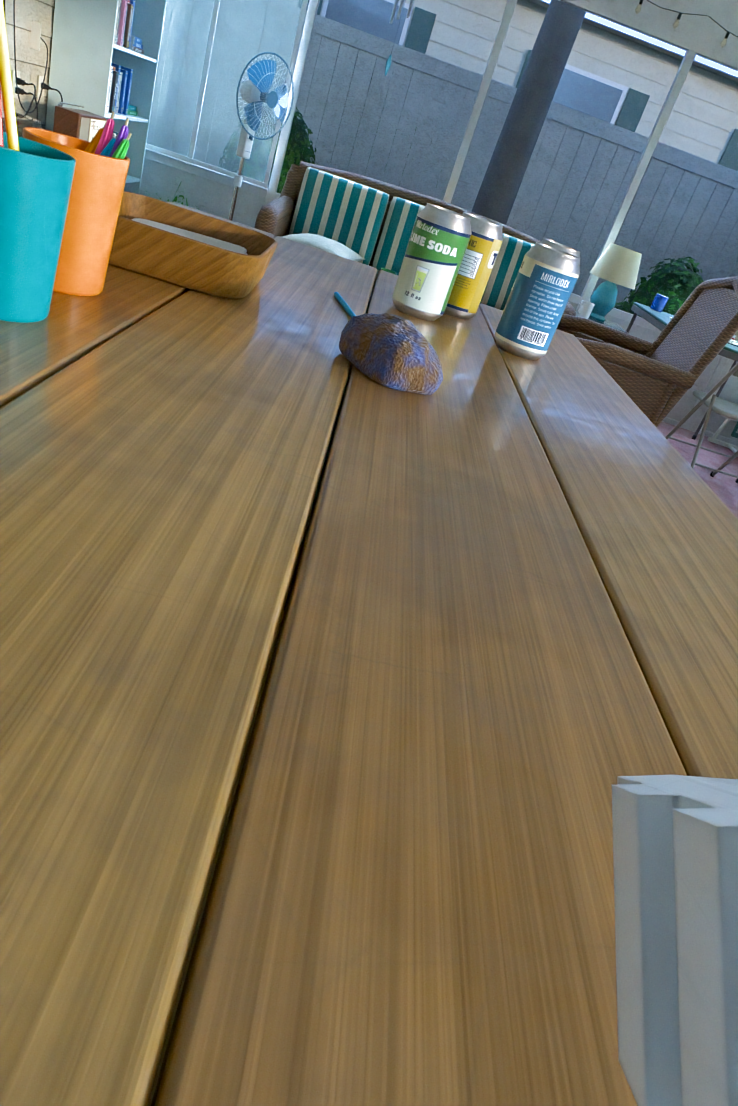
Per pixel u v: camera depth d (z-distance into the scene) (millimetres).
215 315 620
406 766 234
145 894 171
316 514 366
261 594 291
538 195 6238
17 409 363
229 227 783
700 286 3495
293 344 615
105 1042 143
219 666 247
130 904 168
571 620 350
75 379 416
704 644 372
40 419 361
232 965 163
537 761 255
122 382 433
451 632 309
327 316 743
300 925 177
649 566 438
